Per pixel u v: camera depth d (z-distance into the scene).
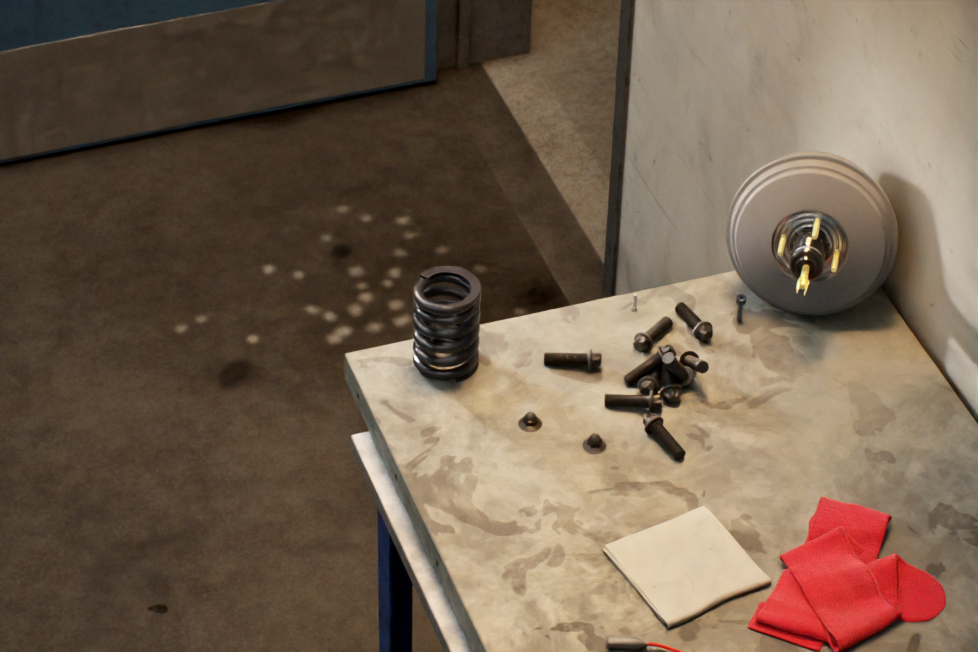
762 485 3.090
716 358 3.263
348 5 5.014
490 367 3.243
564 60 5.288
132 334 4.618
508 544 3.009
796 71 3.520
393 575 3.519
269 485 4.333
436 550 3.005
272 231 4.847
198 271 4.755
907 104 3.211
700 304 3.343
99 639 4.060
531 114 5.143
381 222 4.874
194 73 4.993
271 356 4.580
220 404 4.483
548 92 5.201
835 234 3.246
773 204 3.243
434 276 3.196
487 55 5.273
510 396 3.203
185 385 4.518
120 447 4.396
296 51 5.042
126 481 4.333
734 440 3.149
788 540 3.021
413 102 5.167
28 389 4.502
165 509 4.285
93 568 4.178
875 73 3.282
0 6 4.749
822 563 2.971
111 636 4.066
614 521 3.040
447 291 3.214
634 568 2.971
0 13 4.758
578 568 2.981
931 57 3.120
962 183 3.111
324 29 5.031
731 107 3.772
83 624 4.084
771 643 2.896
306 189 4.946
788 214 3.239
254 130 5.087
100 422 4.442
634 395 3.181
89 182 4.952
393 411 3.178
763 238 3.261
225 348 4.594
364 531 4.256
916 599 2.946
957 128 3.093
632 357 3.262
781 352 3.274
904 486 3.092
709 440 3.148
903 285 3.333
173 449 4.395
